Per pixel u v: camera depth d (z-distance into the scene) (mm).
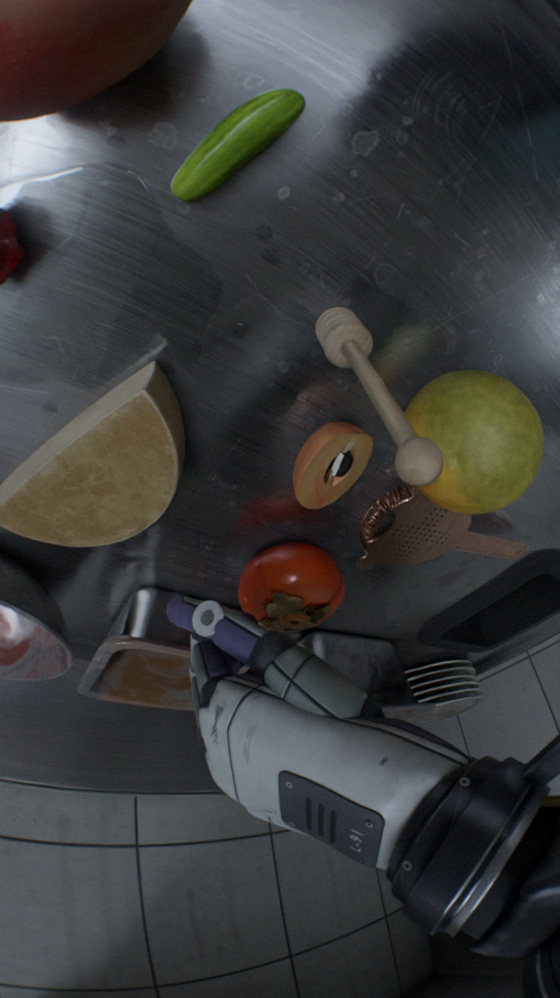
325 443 171
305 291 136
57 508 168
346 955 364
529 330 160
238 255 119
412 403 170
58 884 252
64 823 304
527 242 122
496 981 297
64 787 318
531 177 96
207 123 75
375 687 371
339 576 256
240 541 260
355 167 96
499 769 92
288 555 240
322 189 103
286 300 138
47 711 355
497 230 118
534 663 619
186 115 70
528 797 83
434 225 117
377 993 327
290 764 111
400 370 174
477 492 159
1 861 227
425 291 141
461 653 574
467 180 100
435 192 105
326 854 474
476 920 65
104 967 207
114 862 310
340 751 107
